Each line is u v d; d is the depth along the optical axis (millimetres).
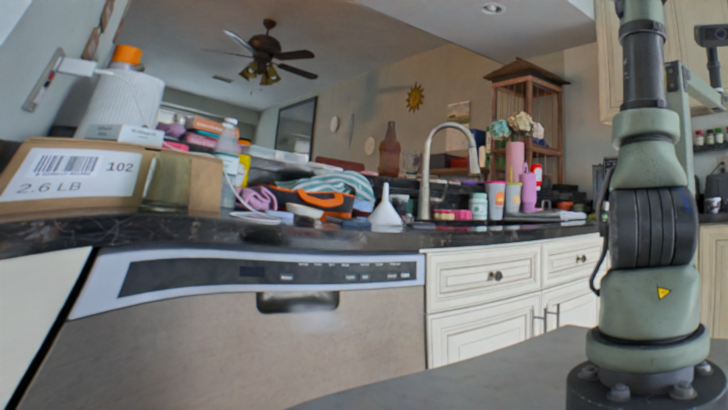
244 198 772
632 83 453
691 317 329
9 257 357
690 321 327
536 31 2778
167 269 444
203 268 480
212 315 476
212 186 602
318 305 640
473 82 3600
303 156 5447
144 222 432
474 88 3574
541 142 2713
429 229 944
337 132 4937
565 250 1304
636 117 422
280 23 3442
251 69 3071
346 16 3346
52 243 374
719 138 2163
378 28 3593
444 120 3711
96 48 831
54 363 373
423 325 820
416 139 3895
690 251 353
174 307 444
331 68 4683
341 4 3134
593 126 2775
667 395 296
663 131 414
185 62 4514
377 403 340
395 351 717
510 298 1048
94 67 594
